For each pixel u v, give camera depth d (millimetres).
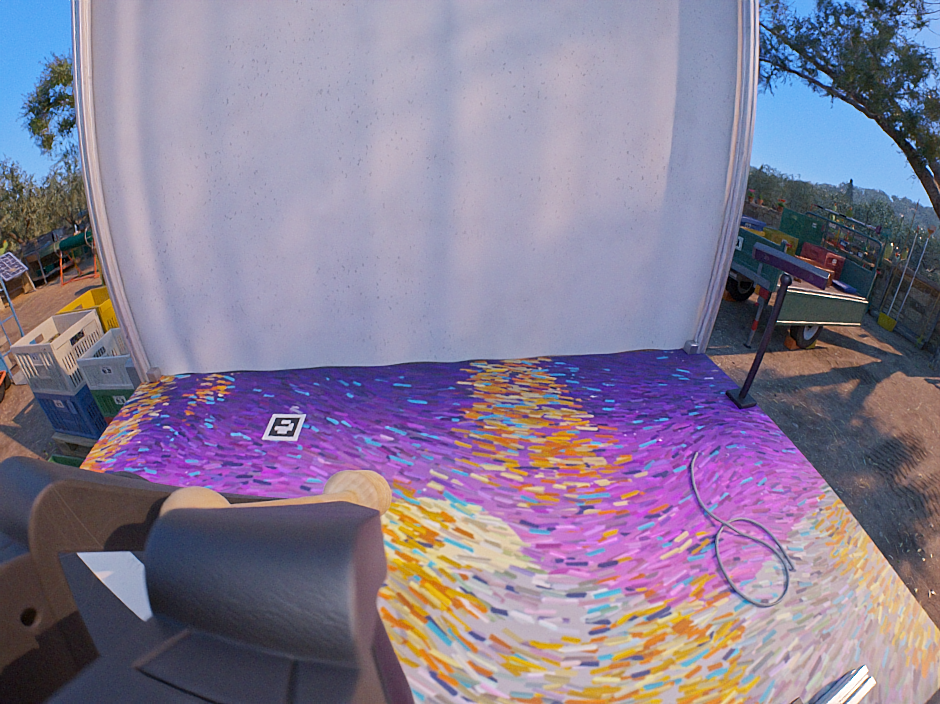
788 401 1912
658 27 460
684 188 655
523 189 621
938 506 876
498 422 628
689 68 509
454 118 539
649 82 526
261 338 691
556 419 637
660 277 761
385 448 565
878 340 2952
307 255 628
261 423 588
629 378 750
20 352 857
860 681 145
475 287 713
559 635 316
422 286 699
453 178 594
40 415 1366
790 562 335
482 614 342
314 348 729
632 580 369
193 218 539
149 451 483
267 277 631
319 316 696
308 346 723
